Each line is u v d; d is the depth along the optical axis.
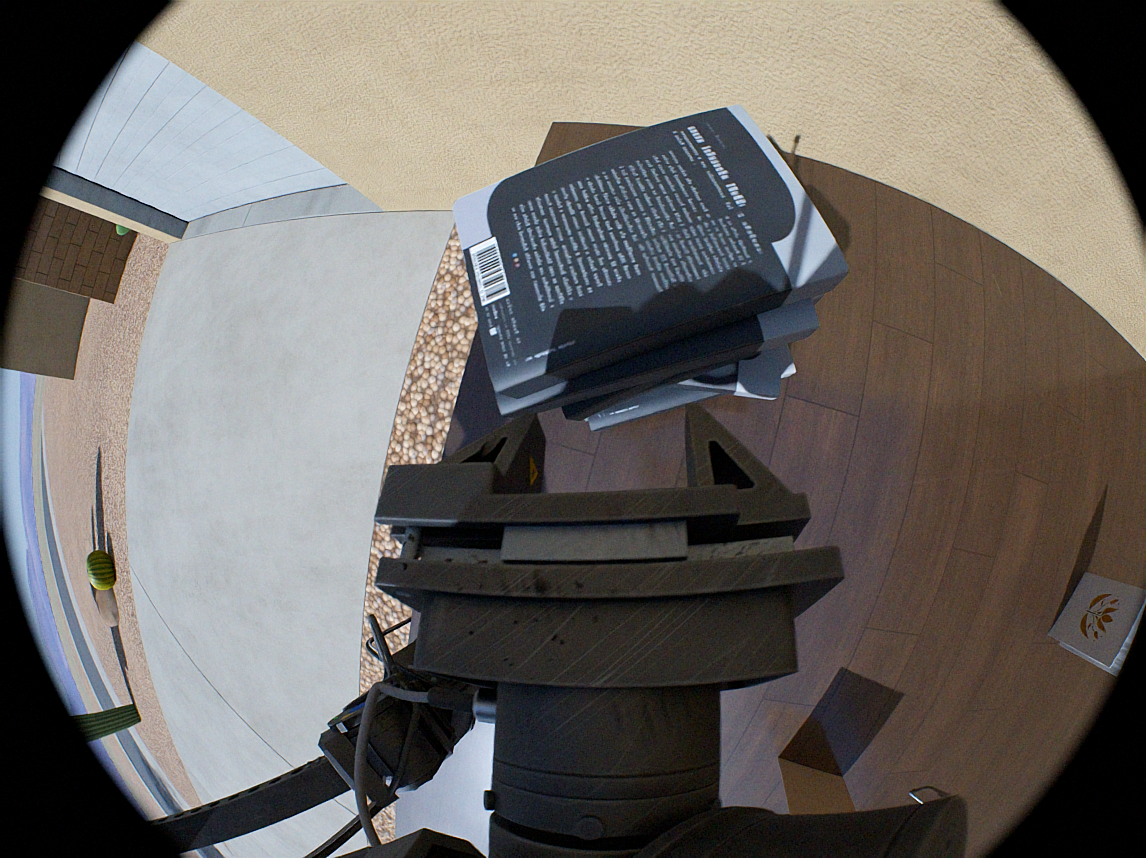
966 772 0.246
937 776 0.262
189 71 0.387
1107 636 0.131
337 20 0.400
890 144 0.470
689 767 0.067
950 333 0.320
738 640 0.074
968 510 0.305
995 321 0.304
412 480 0.104
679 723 0.072
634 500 0.093
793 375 0.361
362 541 1.268
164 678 1.844
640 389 0.255
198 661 1.606
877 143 0.485
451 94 0.662
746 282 0.165
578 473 0.400
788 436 0.359
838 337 0.352
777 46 0.383
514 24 0.454
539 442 0.150
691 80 0.522
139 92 0.439
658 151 0.182
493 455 0.132
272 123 0.723
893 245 0.339
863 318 0.346
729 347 0.196
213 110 0.732
